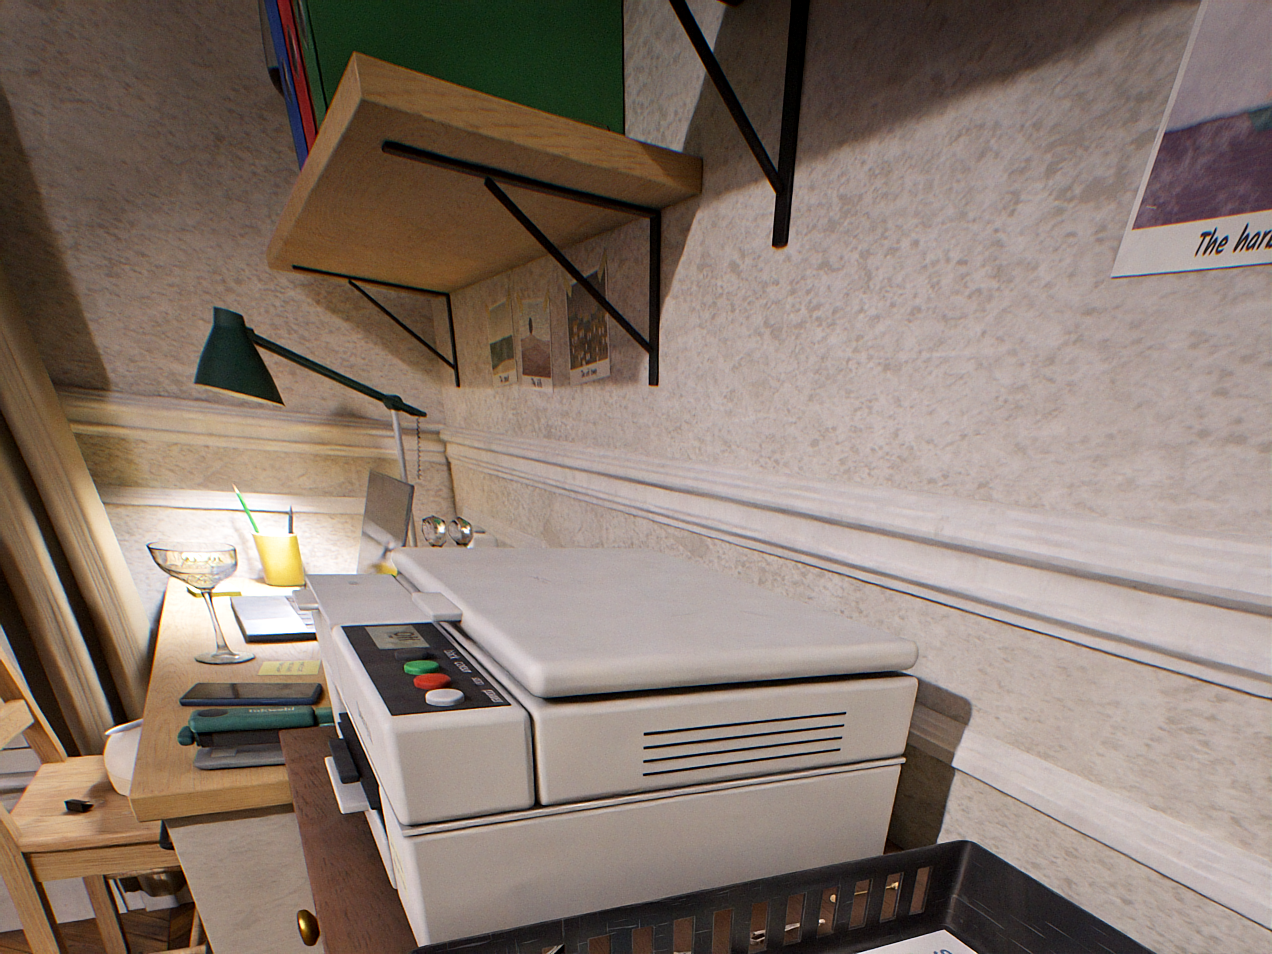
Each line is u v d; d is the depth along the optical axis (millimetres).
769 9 596
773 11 592
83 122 1274
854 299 577
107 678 1548
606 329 928
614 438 977
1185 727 433
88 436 1438
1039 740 520
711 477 767
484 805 404
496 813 415
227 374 1273
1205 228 377
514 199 786
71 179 1294
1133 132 397
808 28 566
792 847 526
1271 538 377
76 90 1258
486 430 1433
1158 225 393
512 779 404
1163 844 449
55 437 1325
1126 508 435
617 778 434
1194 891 443
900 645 482
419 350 1588
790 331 646
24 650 1478
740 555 786
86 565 1423
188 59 1290
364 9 689
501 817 413
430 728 371
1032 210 448
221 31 1292
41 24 1219
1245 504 384
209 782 766
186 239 1375
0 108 1237
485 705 389
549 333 1079
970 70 466
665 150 683
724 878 511
